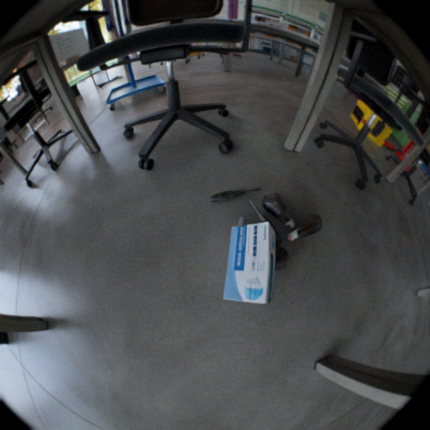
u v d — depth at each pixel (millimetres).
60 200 516
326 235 435
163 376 259
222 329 329
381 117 280
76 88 1489
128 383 233
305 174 556
